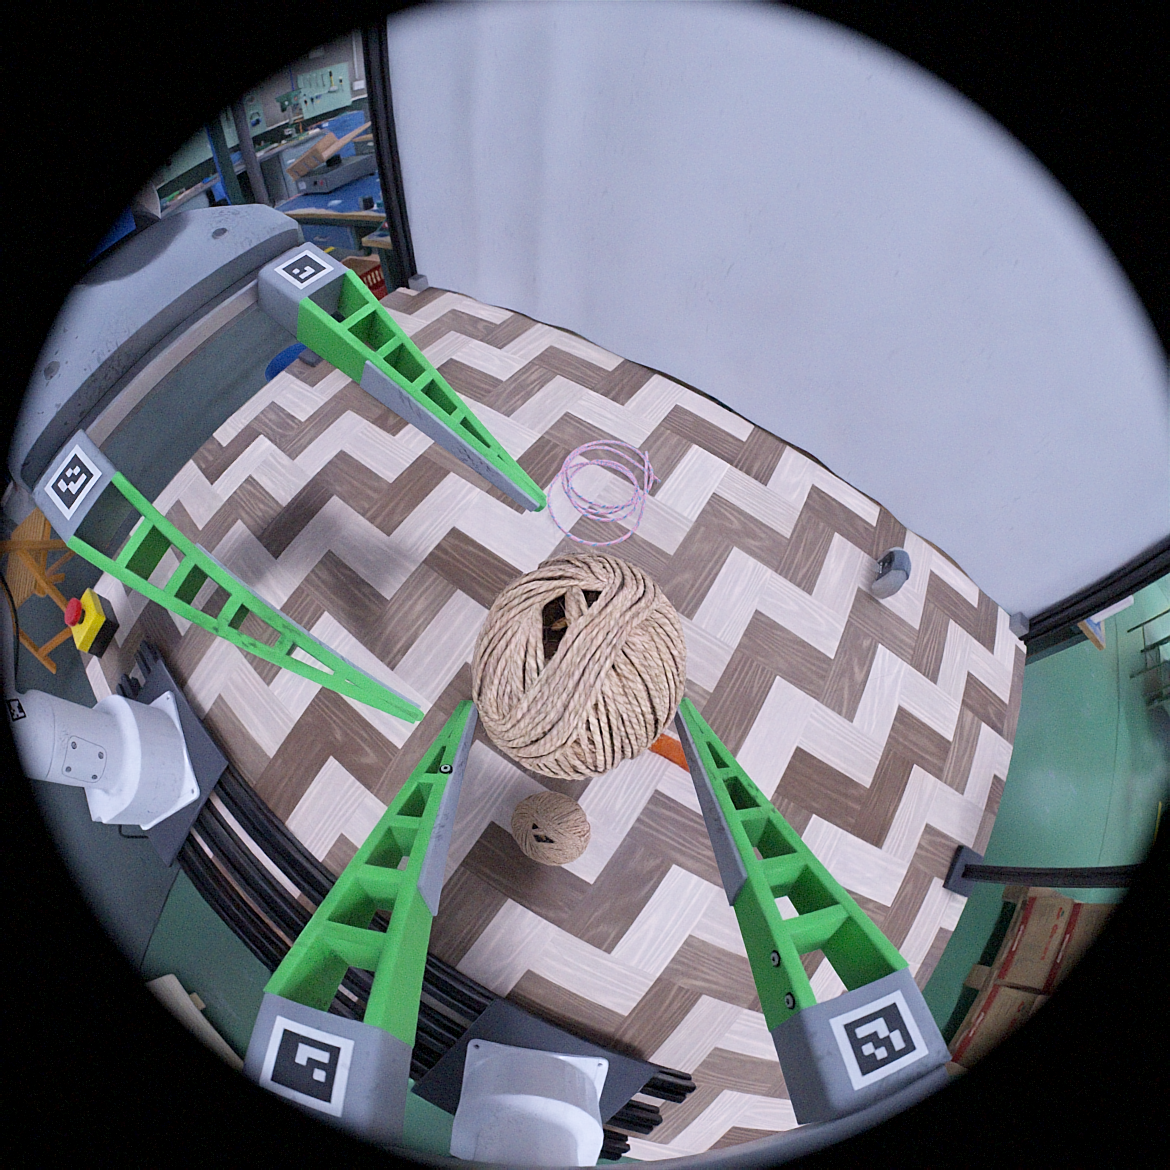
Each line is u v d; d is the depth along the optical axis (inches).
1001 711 17.76
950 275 10.91
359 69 85.60
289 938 10.16
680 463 21.74
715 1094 9.50
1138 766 47.61
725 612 18.66
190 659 14.99
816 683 17.69
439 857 3.19
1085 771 47.53
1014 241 7.74
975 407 14.40
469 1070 8.62
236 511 18.37
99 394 2.15
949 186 7.93
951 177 7.57
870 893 13.86
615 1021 11.30
